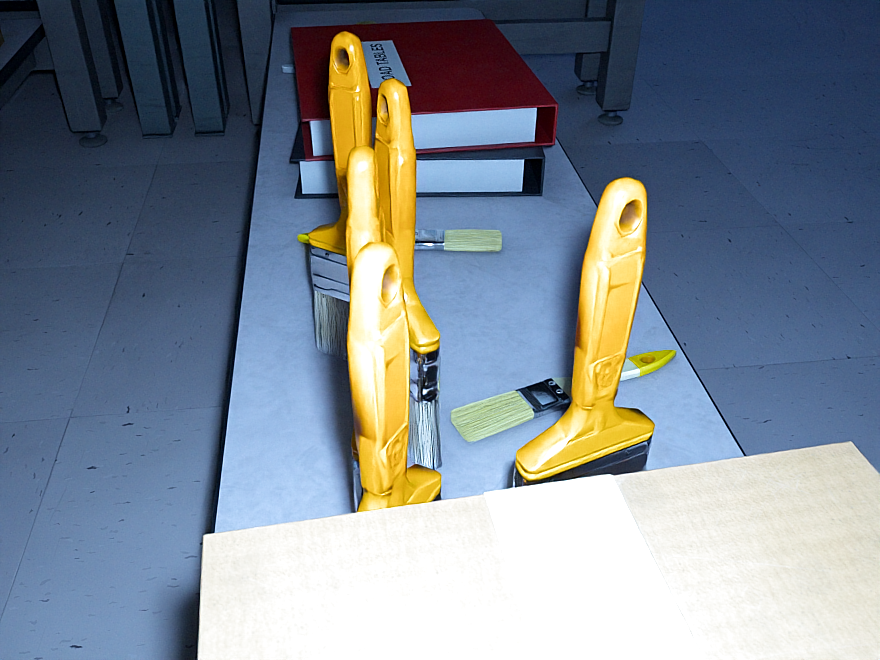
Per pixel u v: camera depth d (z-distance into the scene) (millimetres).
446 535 277
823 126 1495
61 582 689
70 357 932
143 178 1298
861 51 1844
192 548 719
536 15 1514
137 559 709
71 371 912
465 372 600
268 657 240
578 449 392
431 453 513
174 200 1240
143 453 811
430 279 700
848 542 276
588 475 406
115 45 1827
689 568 267
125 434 833
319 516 490
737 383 907
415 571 265
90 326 980
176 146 1397
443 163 807
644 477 299
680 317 1007
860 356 948
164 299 1028
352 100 485
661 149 1406
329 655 241
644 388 588
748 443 831
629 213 333
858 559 270
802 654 242
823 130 1480
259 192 827
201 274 1075
